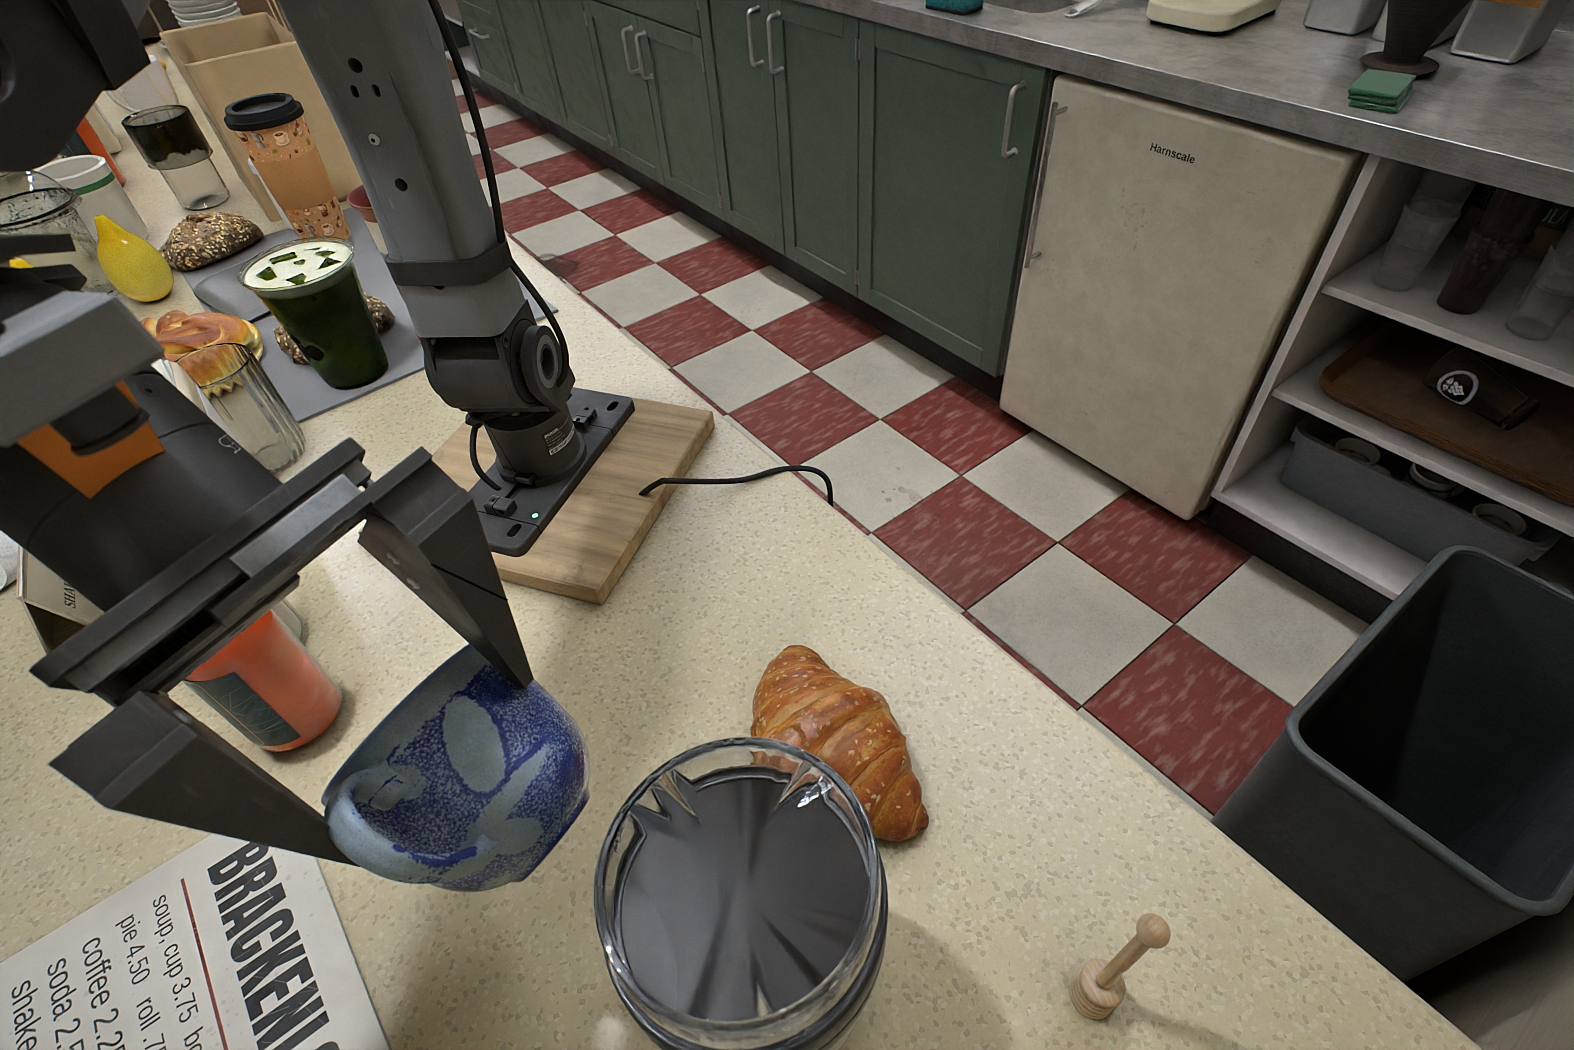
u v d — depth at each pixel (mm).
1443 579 1003
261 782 238
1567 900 686
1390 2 1200
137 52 247
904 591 557
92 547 222
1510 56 1241
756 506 625
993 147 1698
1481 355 1496
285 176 908
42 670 203
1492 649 1004
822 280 2568
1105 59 1385
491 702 314
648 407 694
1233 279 1416
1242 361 1477
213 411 586
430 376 533
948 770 462
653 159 2963
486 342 518
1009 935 398
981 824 439
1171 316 1550
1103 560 1756
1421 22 1179
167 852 452
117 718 211
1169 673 1546
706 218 2986
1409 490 1456
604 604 563
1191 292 1492
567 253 2927
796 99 2141
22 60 215
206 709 518
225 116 884
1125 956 324
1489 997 788
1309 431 1638
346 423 730
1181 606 1657
